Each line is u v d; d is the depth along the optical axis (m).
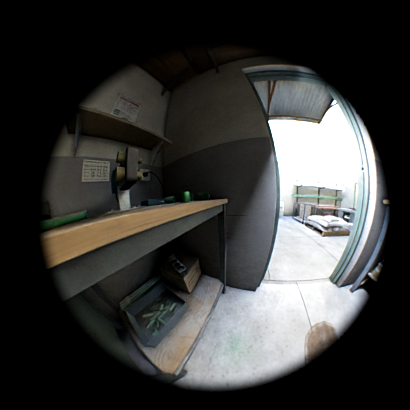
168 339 0.133
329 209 1.756
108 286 0.204
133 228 0.063
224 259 0.461
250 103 0.244
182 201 0.257
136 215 0.066
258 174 0.366
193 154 0.481
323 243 0.772
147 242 0.088
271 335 0.164
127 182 0.137
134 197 0.440
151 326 0.170
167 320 0.229
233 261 0.537
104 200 0.260
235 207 0.455
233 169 0.411
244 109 0.275
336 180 1.337
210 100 0.316
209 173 0.470
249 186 0.400
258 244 0.443
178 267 0.422
